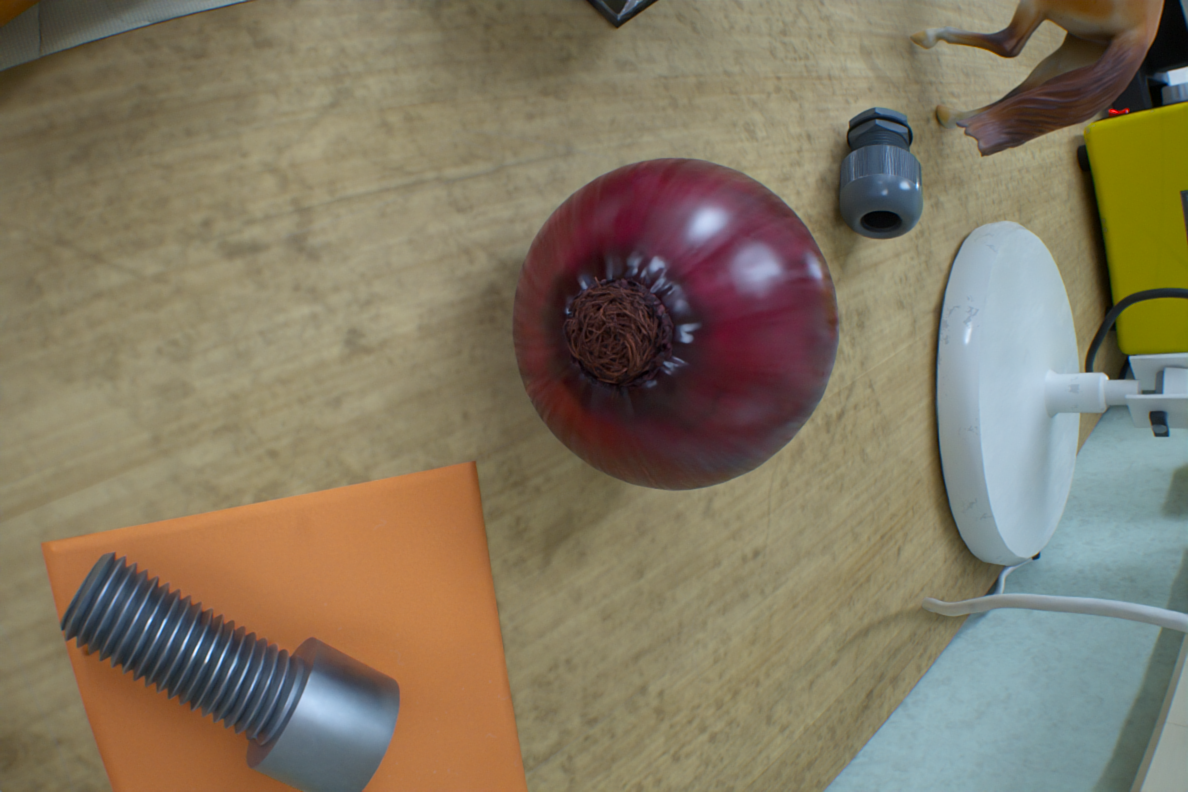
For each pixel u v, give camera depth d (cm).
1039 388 31.4
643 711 19.4
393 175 15.2
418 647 15.3
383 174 15.0
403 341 15.3
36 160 10.7
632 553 19.1
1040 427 31.7
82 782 10.9
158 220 12.2
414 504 15.4
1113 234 46.1
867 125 23.8
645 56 19.6
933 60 31.4
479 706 16.2
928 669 30.9
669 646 19.9
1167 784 15.6
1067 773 21.3
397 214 15.2
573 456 18.0
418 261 15.5
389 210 15.1
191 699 10.9
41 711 10.6
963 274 29.5
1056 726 23.8
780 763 23.3
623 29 19.1
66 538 11.1
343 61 14.4
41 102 10.7
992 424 28.5
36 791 10.3
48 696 10.7
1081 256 46.4
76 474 11.3
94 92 11.3
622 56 19.1
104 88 11.4
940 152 31.0
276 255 13.7
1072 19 22.5
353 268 14.7
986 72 36.0
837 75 25.7
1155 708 22.0
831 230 24.9
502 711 16.6
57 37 10.7
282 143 13.7
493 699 16.5
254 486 13.4
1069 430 36.0
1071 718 23.8
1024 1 24.3
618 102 19.0
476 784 16.1
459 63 16.1
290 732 10.8
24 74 10.4
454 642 15.9
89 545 11.4
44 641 10.8
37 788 10.4
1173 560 30.0
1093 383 29.6
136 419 12.0
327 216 14.3
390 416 15.2
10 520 10.5
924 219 29.5
